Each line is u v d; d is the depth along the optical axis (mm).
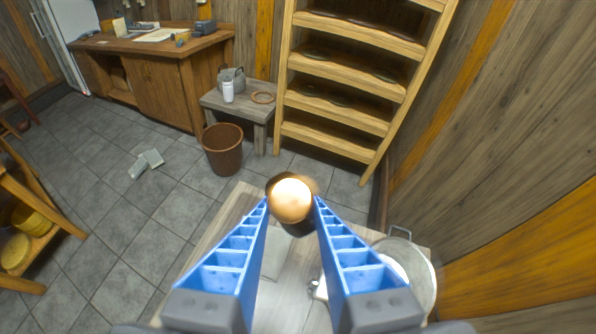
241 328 54
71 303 659
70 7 1278
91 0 1455
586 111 153
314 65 1020
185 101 1362
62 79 1864
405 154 1052
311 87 1303
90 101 1932
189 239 1099
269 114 1355
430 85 921
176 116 1522
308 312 361
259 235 103
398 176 1055
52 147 1356
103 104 1902
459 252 391
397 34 817
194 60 1252
